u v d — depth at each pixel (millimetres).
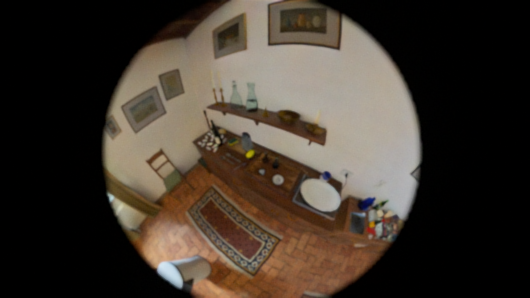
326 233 752
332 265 618
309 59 387
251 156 972
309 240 1010
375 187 505
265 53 487
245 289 488
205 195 1541
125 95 354
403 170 258
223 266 734
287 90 604
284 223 1106
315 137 526
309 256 825
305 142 783
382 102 254
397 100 170
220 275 616
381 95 239
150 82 605
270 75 591
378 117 315
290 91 597
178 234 941
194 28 438
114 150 389
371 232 378
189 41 619
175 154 1441
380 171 434
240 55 575
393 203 374
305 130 577
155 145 1044
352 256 603
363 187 608
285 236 1102
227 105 932
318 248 890
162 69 652
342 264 570
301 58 407
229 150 1082
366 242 397
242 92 828
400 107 170
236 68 681
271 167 907
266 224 1251
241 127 1164
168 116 1096
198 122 1649
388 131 295
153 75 588
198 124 1668
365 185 585
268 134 981
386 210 458
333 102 471
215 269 675
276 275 667
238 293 423
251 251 944
